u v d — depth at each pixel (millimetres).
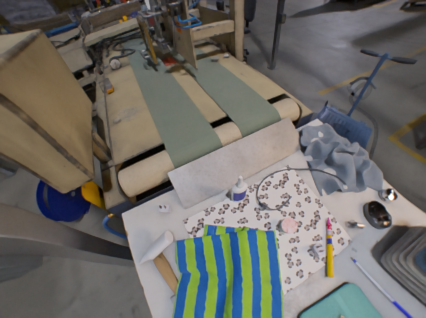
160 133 556
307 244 390
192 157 511
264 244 385
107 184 536
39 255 316
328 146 507
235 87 660
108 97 734
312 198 456
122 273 1109
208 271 365
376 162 1396
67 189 376
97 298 1009
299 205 450
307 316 294
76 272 1116
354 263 347
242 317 292
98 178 1616
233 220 448
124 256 581
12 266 267
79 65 1532
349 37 3105
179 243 421
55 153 298
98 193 534
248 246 380
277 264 360
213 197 495
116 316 943
